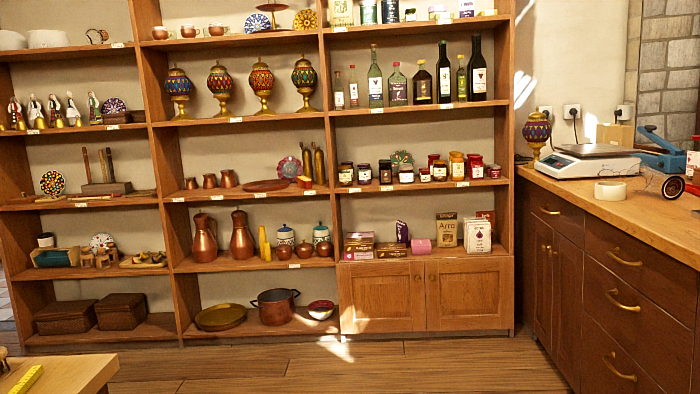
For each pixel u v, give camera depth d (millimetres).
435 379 2166
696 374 1139
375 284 2445
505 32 2261
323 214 2716
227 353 2515
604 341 1603
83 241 2821
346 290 2458
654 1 2297
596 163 1919
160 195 2426
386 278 2441
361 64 2539
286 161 2650
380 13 2483
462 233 2697
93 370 938
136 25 2268
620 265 1465
